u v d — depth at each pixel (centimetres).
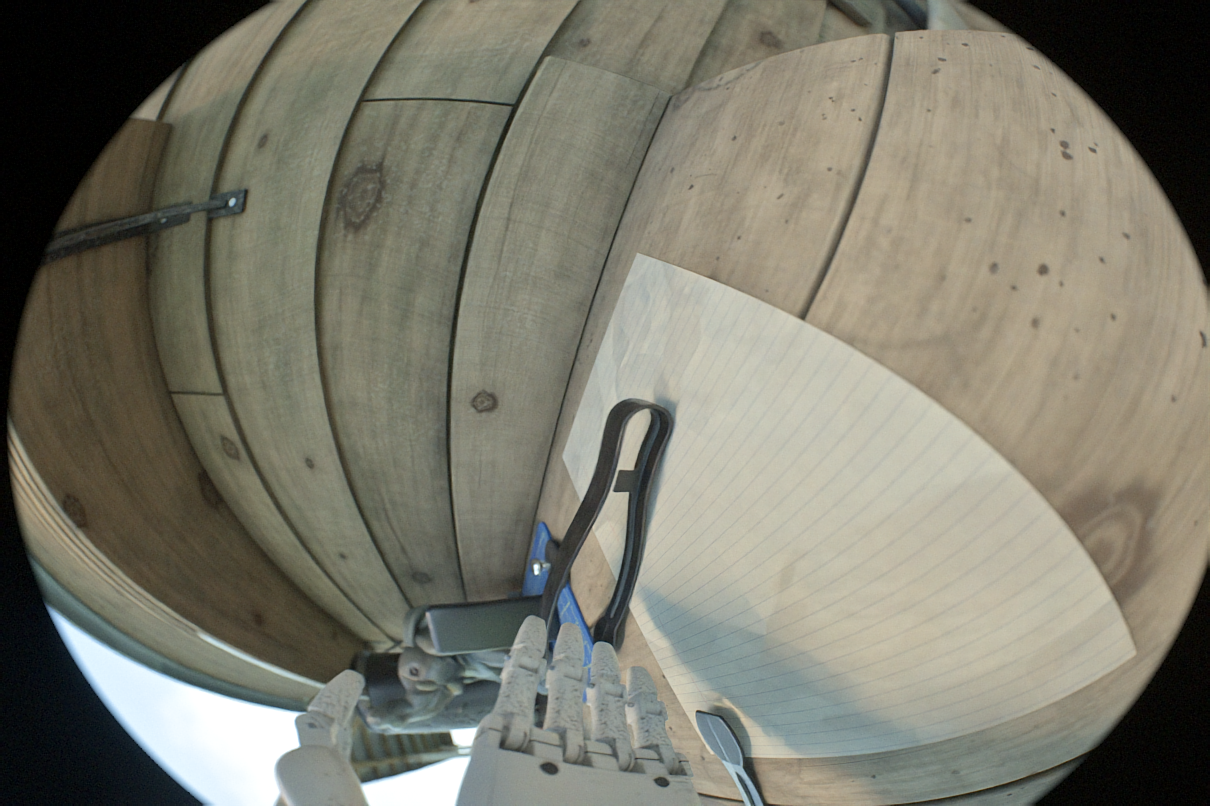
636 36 10.8
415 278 22.1
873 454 7.8
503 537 41.6
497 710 7.4
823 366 9.3
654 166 17.3
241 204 10.0
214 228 9.9
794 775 6.2
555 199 18.8
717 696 11.7
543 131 14.7
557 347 27.1
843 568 8.2
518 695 8.4
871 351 7.9
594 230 21.3
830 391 9.1
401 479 34.6
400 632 64.1
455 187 18.2
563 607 31.5
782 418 10.8
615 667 12.6
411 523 39.8
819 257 9.0
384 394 27.6
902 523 6.8
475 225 21.7
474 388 26.7
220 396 18.4
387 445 31.2
